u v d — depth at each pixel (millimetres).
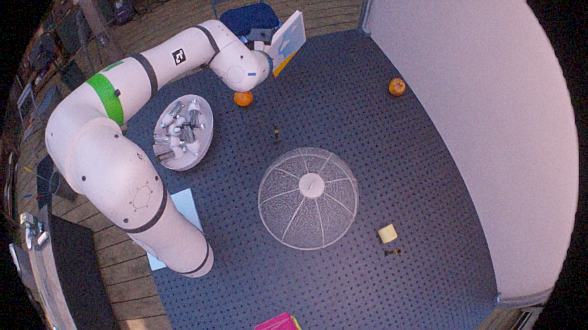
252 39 706
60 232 1108
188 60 502
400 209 870
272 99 1031
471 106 727
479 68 610
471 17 520
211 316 746
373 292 772
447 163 929
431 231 837
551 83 278
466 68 673
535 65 333
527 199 535
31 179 1718
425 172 917
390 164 930
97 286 1297
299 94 1038
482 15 464
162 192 334
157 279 785
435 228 840
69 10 1596
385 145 957
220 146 961
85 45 1625
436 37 746
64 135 243
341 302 764
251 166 932
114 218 268
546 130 380
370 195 890
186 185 909
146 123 1007
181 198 877
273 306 763
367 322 734
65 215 1596
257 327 730
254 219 866
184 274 561
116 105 355
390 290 771
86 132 259
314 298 772
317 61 1104
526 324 782
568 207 266
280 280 795
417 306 741
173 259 463
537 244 467
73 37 2092
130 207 265
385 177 912
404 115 1005
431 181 904
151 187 295
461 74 712
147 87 415
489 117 653
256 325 738
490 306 693
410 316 729
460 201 872
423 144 959
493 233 756
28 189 1671
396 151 948
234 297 773
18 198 1616
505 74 499
